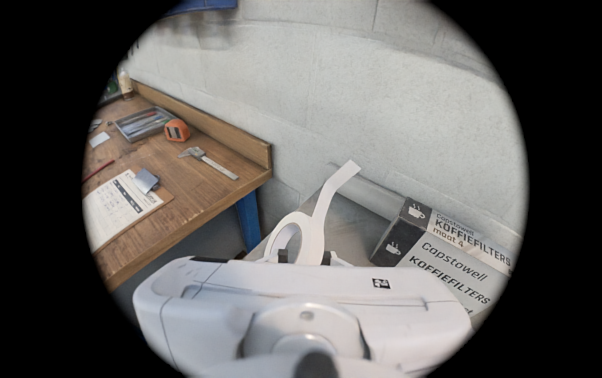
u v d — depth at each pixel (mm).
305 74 372
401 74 276
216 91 569
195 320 76
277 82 421
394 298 112
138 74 924
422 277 132
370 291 116
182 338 77
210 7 320
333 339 86
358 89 327
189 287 110
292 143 491
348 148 403
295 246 336
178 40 555
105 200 416
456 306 98
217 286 112
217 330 77
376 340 80
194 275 120
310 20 308
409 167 343
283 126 480
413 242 250
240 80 485
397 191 382
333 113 379
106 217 381
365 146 375
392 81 289
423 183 343
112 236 351
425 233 232
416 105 286
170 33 562
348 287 120
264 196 720
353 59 305
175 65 640
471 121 249
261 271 133
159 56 682
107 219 378
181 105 699
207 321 76
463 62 220
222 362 78
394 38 256
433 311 96
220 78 527
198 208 438
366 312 101
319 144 441
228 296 107
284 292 112
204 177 518
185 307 79
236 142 592
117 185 458
